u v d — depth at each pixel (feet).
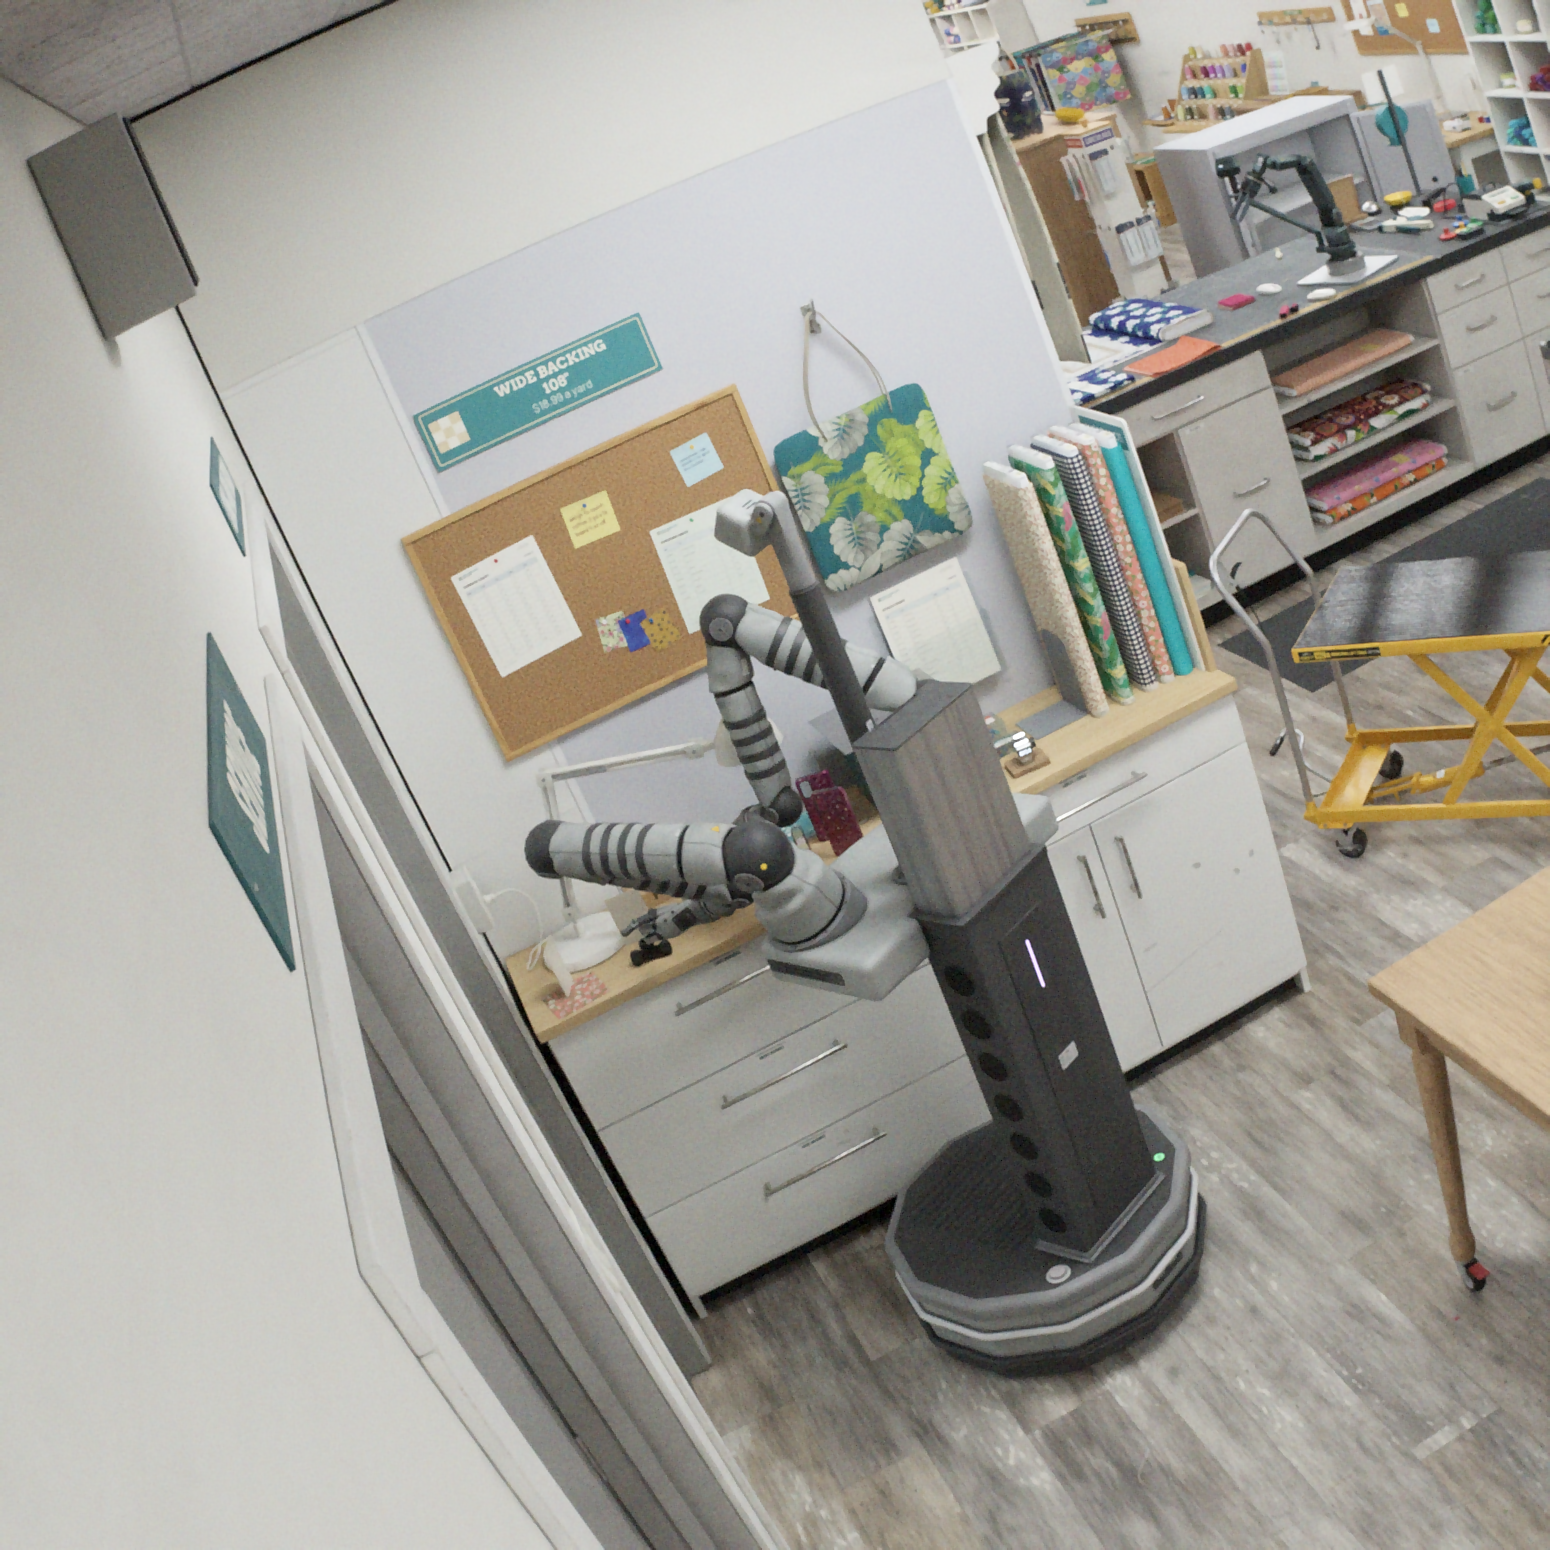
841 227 12.110
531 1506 2.992
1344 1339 10.555
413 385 11.627
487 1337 6.713
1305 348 20.990
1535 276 19.950
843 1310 12.680
